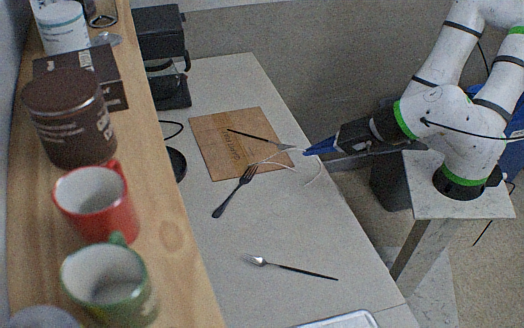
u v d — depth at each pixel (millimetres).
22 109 781
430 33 1926
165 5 1383
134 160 690
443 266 2046
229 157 1347
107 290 523
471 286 1973
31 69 876
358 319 980
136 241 584
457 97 930
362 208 2322
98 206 607
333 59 1912
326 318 982
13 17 882
